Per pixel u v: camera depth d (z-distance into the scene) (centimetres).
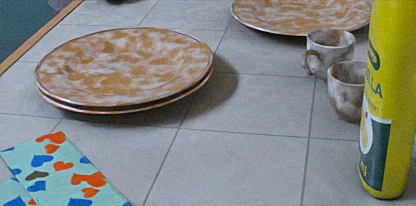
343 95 65.8
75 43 83.2
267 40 90.6
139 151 64.0
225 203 56.0
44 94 71.4
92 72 77.9
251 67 82.3
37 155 62.8
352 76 70.8
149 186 58.4
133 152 63.9
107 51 83.5
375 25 50.5
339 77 70.4
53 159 62.2
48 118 70.4
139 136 66.7
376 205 55.3
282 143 65.2
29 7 256.4
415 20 47.5
